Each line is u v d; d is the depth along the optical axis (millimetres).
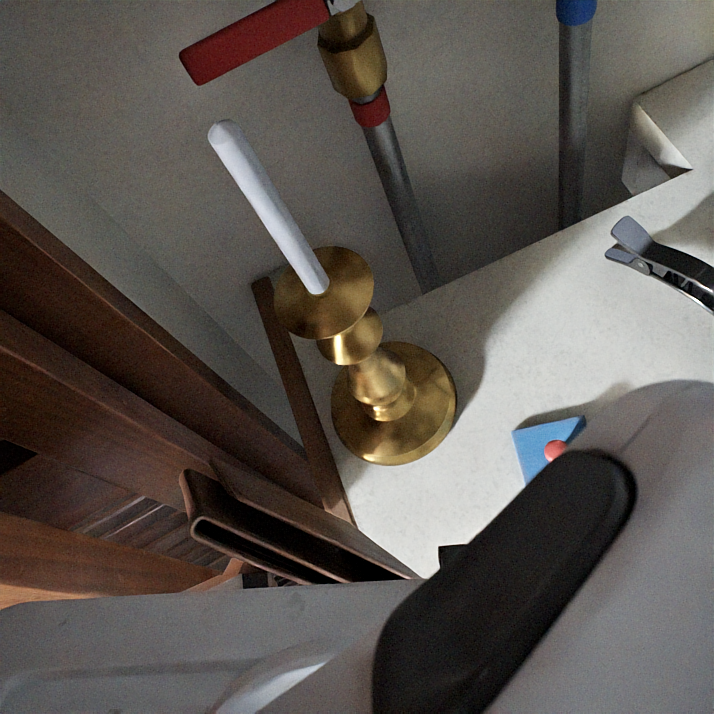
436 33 398
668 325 422
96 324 375
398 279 605
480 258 621
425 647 60
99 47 337
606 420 68
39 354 333
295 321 311
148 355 417
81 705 131
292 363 488
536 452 405
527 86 459
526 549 61
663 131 482
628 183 576
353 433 437
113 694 135
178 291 500
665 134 481
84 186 405
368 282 310
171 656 143
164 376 443
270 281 528
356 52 335
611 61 466
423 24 390
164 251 474
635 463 57
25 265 321
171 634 153
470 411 435
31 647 152
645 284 437
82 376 366
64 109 359
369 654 68
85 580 290
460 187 525
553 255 465
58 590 272
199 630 154
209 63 298
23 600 271
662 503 50
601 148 544
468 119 466
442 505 414
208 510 194
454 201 537
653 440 57
